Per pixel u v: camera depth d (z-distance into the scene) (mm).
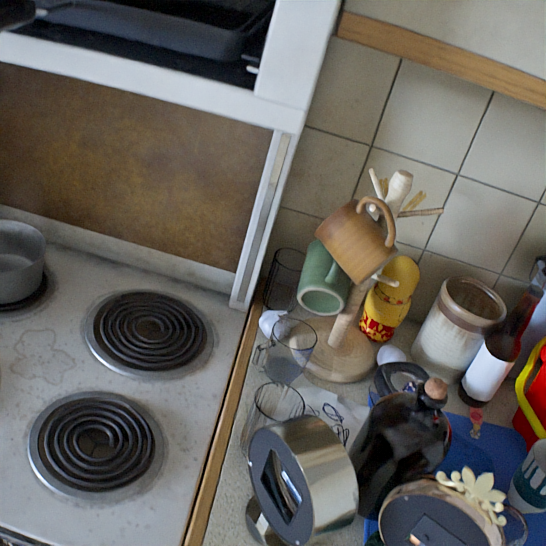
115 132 890
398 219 965
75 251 1027
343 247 757
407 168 912
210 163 895
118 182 939
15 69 853
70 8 512
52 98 872
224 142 872
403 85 839
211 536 635
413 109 857
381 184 935
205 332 935
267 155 874
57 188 964
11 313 855
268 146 865
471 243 966
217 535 637
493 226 941
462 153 882
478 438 860
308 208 981
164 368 851
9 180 970
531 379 1017
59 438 697
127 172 926
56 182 958
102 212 977
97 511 639
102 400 773
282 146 824
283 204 984
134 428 750
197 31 508
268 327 920
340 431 813
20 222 919
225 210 937
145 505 662
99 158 920
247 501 685
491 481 509
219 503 674
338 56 832
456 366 922
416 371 885
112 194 954
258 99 505
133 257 1020
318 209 979
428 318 946
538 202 906
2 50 511
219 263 997
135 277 1009
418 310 1059
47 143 918
